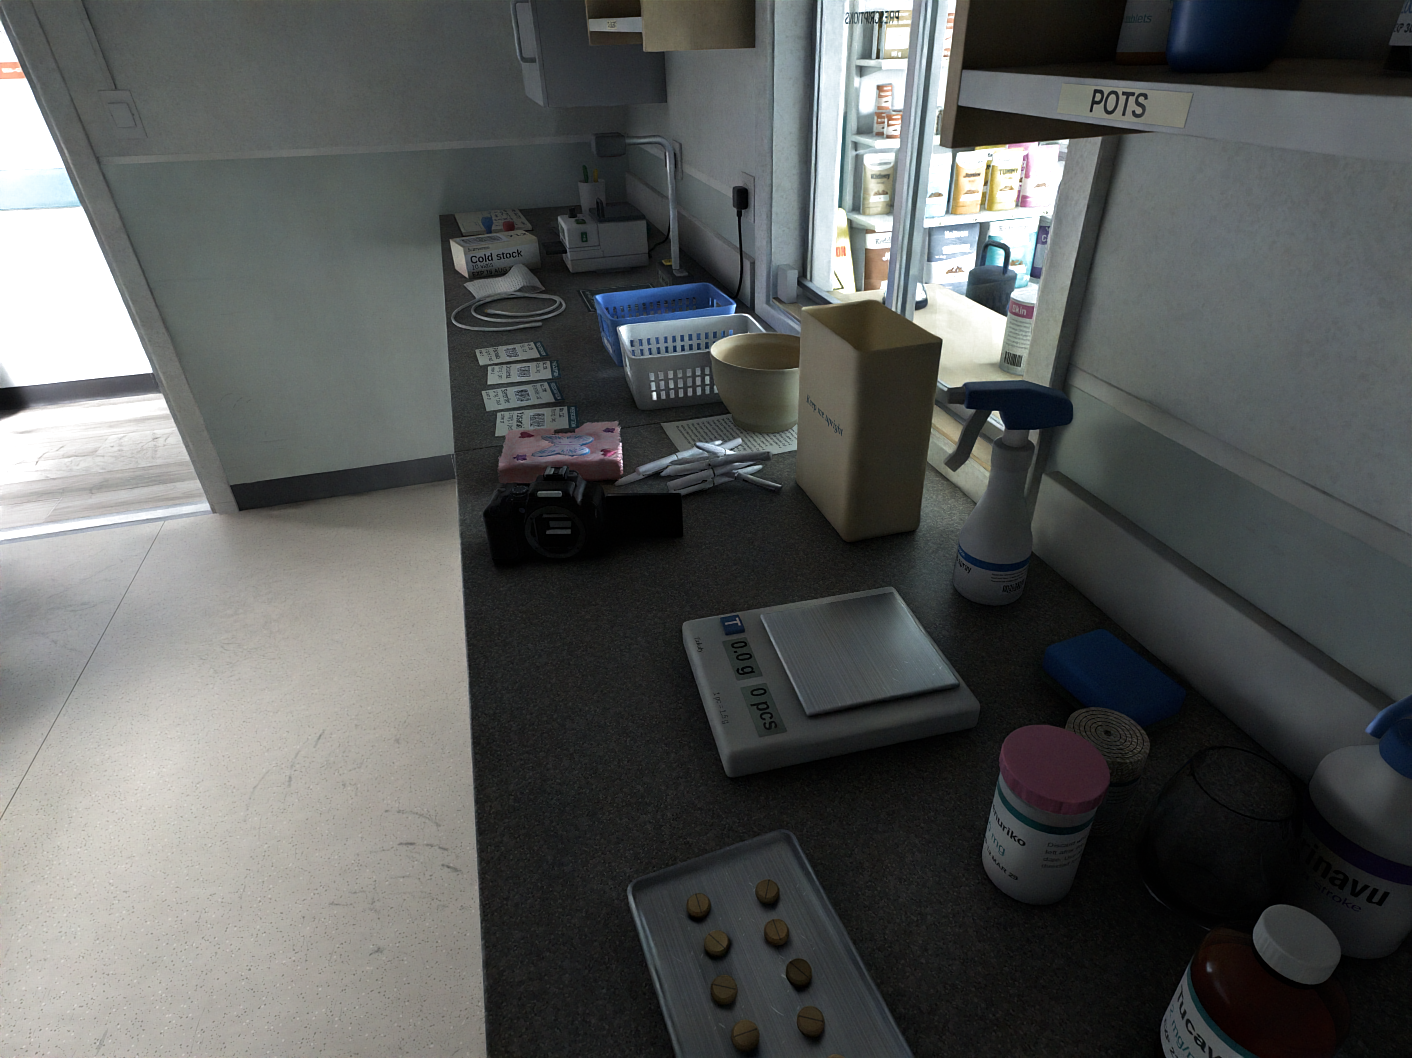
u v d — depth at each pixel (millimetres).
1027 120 605
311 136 2378
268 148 2363
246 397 2681
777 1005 480
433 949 1482
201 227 2413
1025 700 692
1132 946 510
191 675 2130
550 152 2576
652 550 902
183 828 1723
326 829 1709
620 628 786
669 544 911
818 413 917
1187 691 698
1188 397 679
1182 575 691
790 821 592
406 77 2372
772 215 1509
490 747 660
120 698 2064
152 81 2219
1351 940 493
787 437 1139
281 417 2744
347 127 2391
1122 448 759
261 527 2757
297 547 2645
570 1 1918
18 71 3123
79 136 2222
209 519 2810
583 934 523
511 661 749
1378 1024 471
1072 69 532
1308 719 603
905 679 657
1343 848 473
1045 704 687
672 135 2088
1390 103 322
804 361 930
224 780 1829
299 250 2513
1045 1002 482
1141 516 751
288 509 2857
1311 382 577
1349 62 488
